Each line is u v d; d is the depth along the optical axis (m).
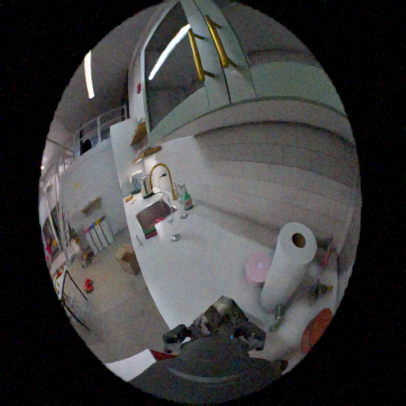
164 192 1.392
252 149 0.475
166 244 0.617
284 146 0.344
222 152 0.619
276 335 0.132
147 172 1.954
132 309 0.941
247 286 0.327
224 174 0.665
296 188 0.353
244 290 0.319
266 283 0.229
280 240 0.181
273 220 0.499
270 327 0.164
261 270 0.320
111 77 1.345
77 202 1.576
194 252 0.535
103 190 2.273
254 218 0.596
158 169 1.448
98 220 2.080
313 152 0.234
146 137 1.511
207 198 0.865
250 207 0.596
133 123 1.680
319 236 0.271
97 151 1.913
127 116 2.300
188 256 0.520
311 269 0.225
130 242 2.232
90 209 1.976
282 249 0.162
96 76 0.750
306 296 0.162
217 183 0.735
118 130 1.491
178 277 0.427
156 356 0.148
